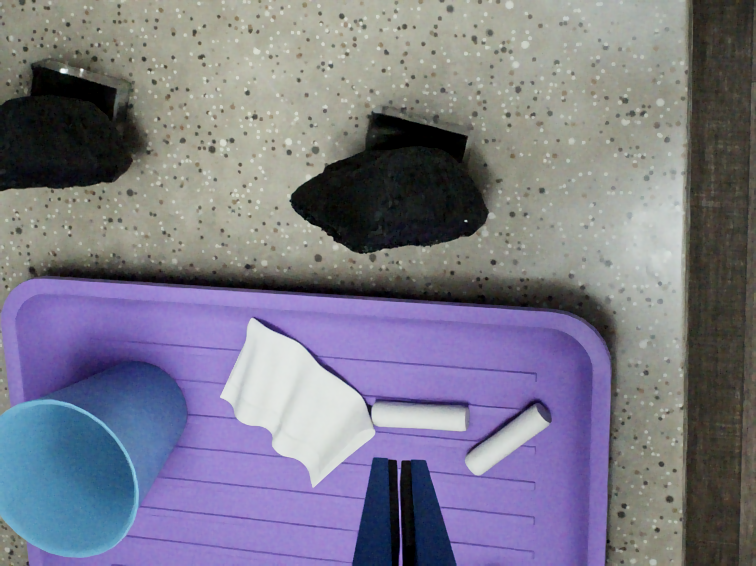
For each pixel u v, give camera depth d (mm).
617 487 511
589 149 475
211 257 530
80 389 500
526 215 489
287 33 493
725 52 1326
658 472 505
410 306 489
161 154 522
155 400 522
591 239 485
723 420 1443
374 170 427
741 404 1432
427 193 434
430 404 514
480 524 529
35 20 520
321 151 503
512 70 474
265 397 531
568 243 488
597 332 475
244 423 533
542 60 470
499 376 507
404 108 489
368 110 493
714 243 1387
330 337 523
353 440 517
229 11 497
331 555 553
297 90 499
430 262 505
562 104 473
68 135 476
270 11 492
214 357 540
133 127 522
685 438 520
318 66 494
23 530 503
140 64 513
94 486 535
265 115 505
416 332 511
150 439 503
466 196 459
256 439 546
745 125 1342
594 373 477
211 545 568
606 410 480
